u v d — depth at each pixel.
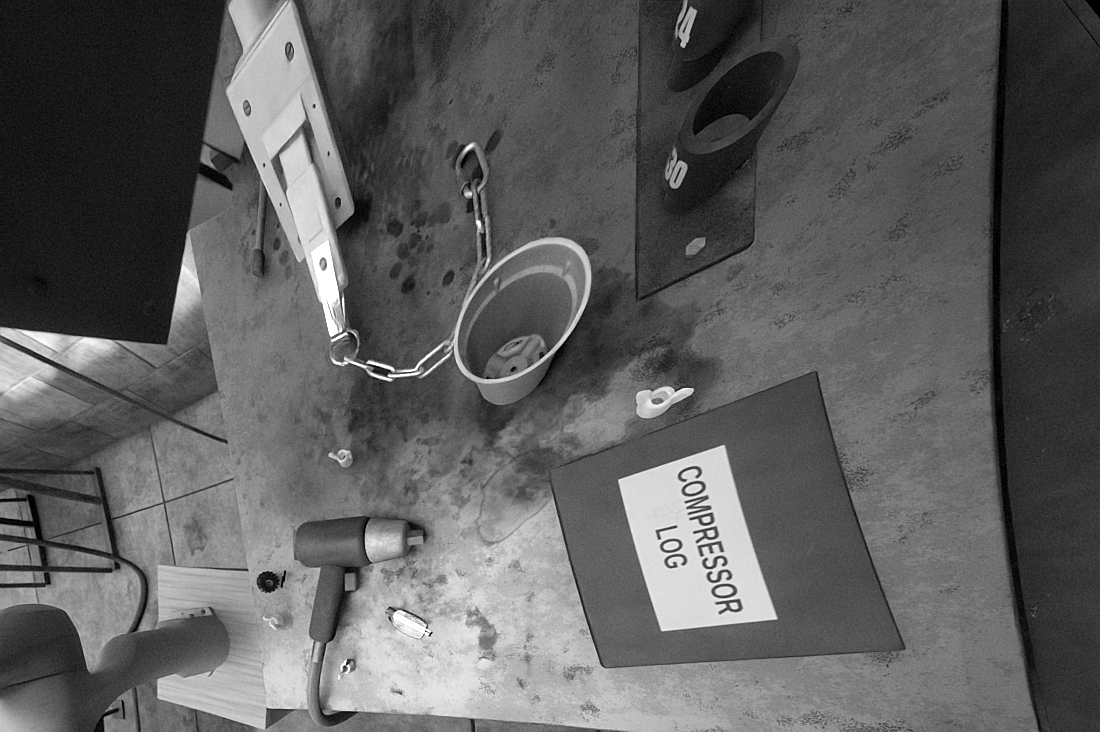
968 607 0.288
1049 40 0.258
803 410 0.300
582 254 0.294
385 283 0.445
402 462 0.447
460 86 0.403
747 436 0.312
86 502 2.130
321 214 0.408
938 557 0.291
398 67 0.428
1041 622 0.273
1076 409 0.250
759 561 0.313
